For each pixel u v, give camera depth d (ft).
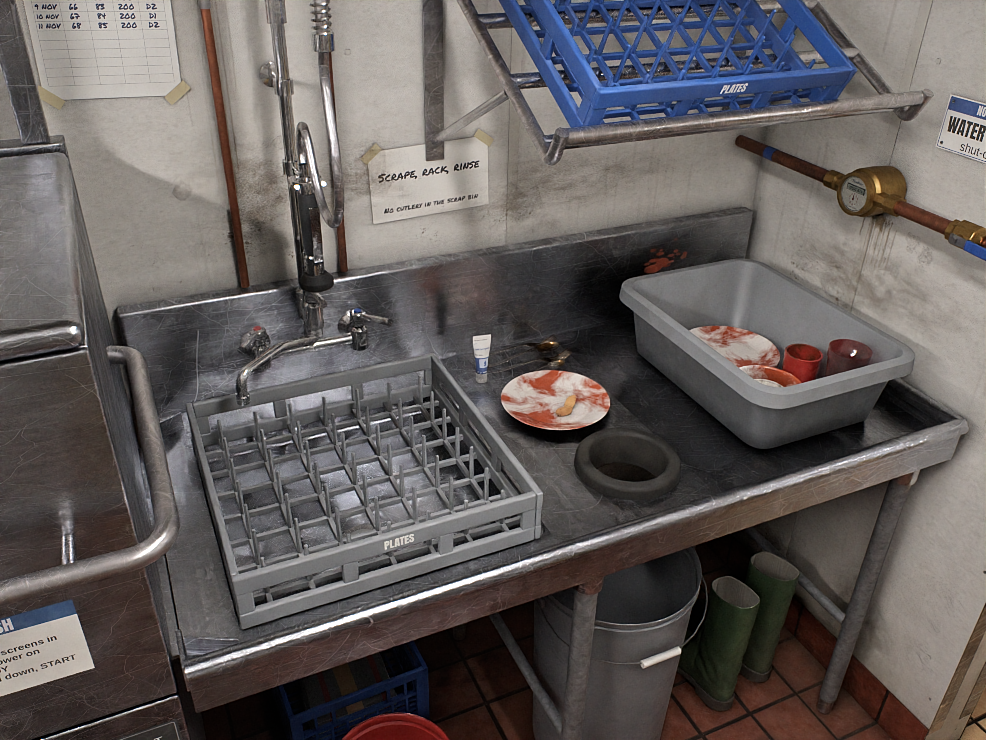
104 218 4.999
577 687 5.273
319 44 3.744
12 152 4.340
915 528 6.227
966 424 5.465
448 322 6.223
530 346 6.487
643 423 5.683
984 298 5.347
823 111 4.672
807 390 5.054
